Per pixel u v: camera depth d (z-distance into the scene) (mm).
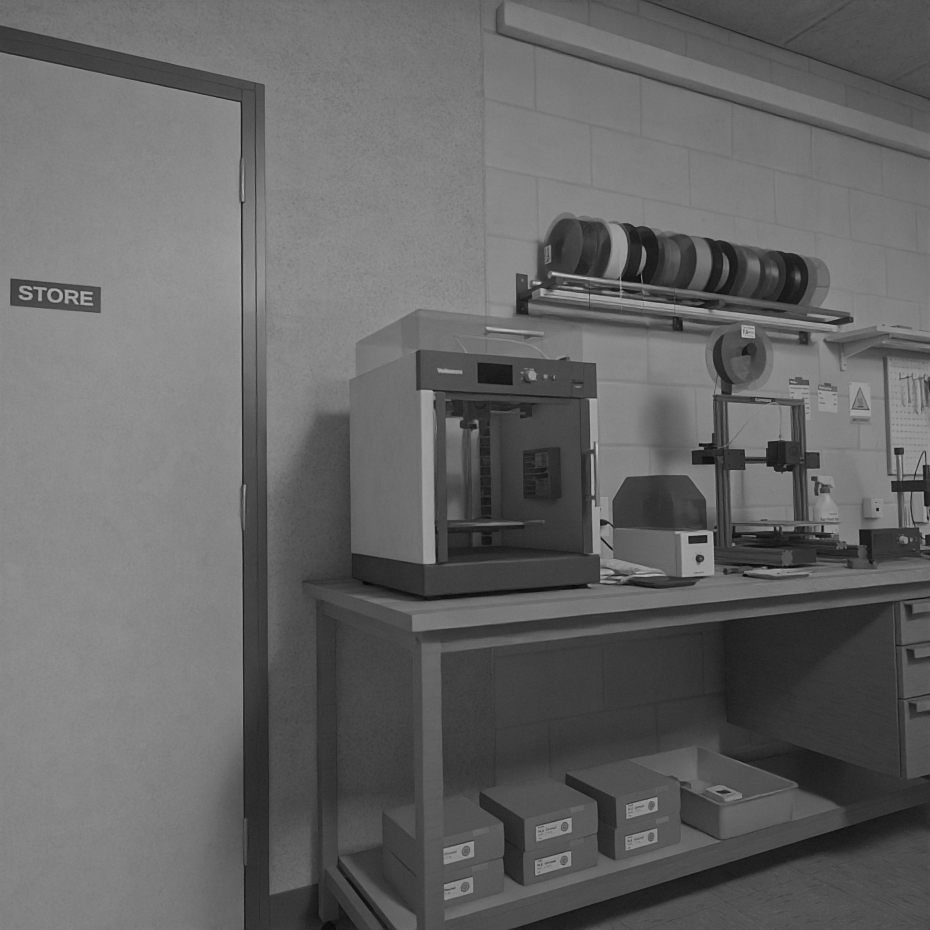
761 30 2805
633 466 2521
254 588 1950
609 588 1748
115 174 1847
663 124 2643
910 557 2431
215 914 1875
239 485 1944
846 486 2979
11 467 1724
